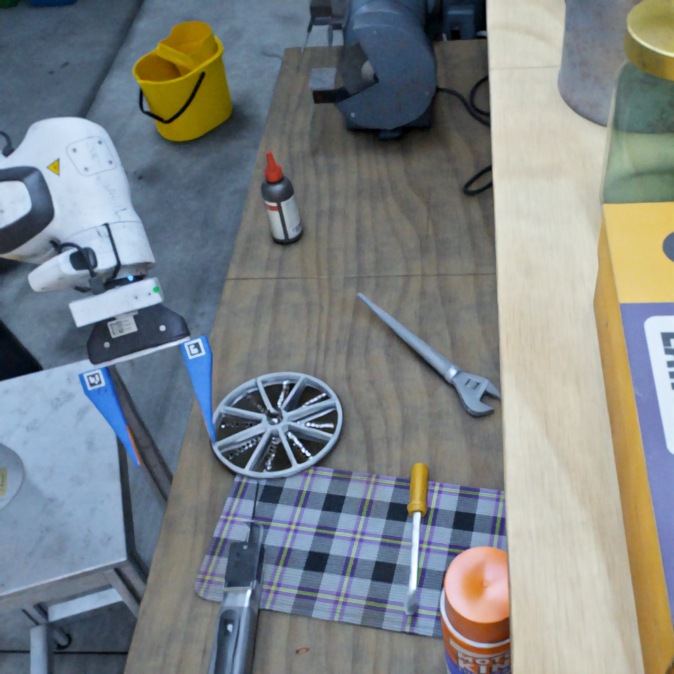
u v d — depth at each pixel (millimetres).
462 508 1045
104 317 852
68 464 1215
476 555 730
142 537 2096
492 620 695
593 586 372
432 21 1980
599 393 441
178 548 1040
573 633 359
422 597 972
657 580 307
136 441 1476
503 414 438
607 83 569
